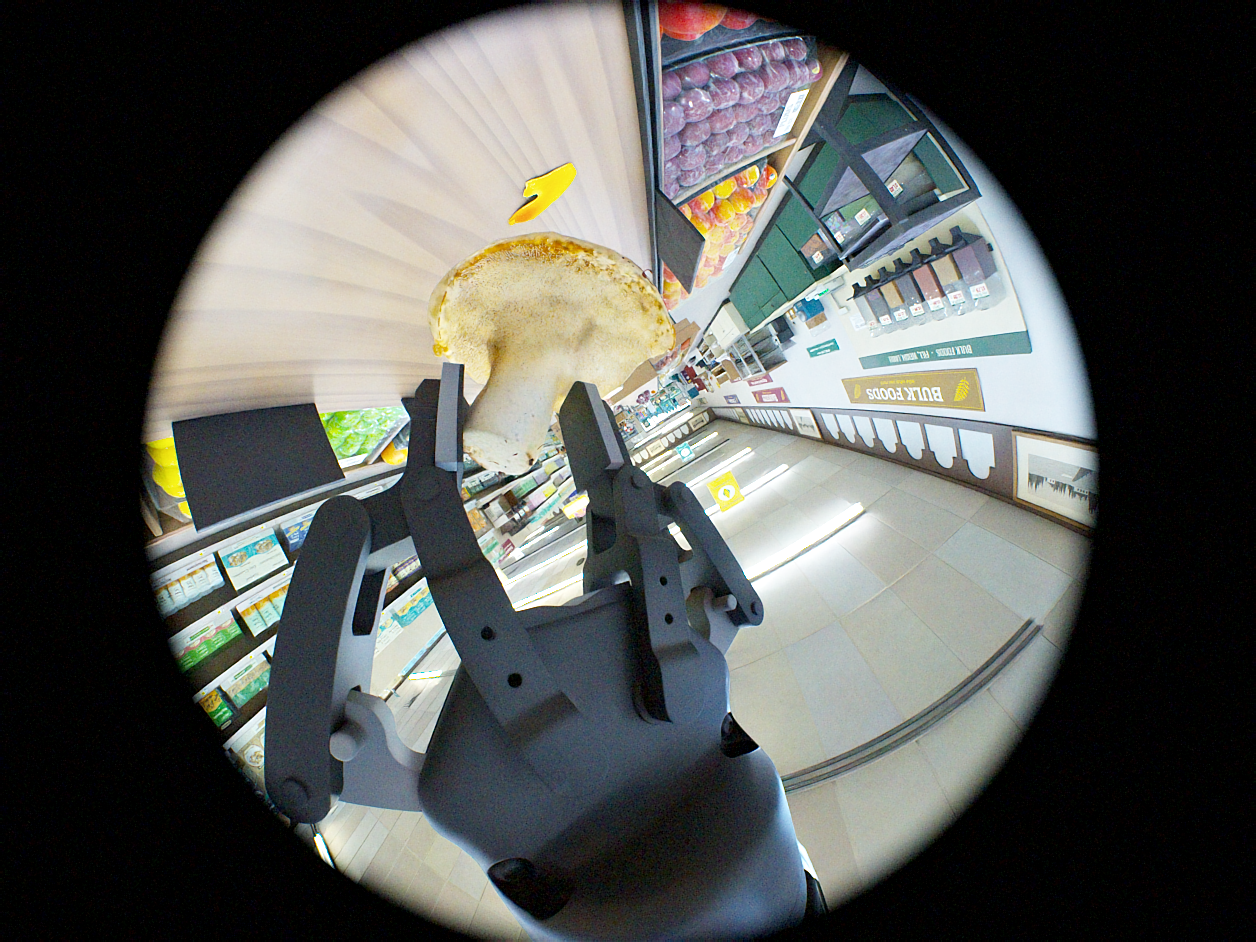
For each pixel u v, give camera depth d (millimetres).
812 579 2497
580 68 59
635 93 88
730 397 10383
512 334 78
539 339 80
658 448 16957
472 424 65
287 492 135
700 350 8801
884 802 480
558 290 77
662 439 16822
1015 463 909
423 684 5195
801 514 3598
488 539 3486
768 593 2776
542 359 80
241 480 96
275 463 129
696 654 52
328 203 60
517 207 164
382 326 185
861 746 838
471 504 3433
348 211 75
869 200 871
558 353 83
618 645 53
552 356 82
